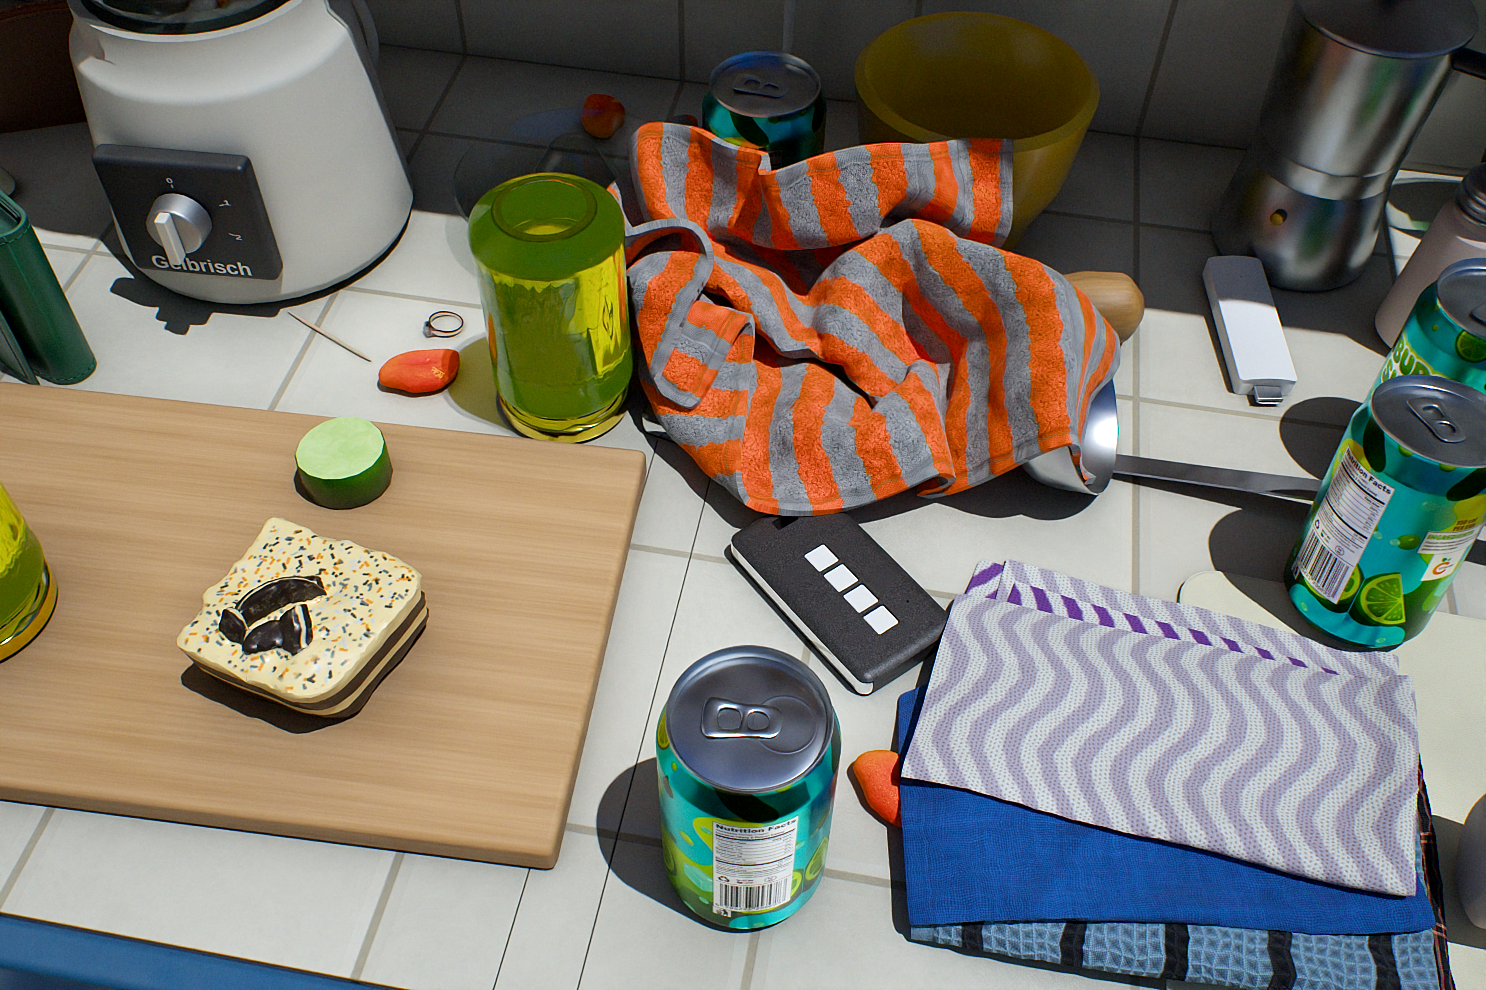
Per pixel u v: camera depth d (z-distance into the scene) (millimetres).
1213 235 828
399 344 763
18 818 579
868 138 770
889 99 814
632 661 635
